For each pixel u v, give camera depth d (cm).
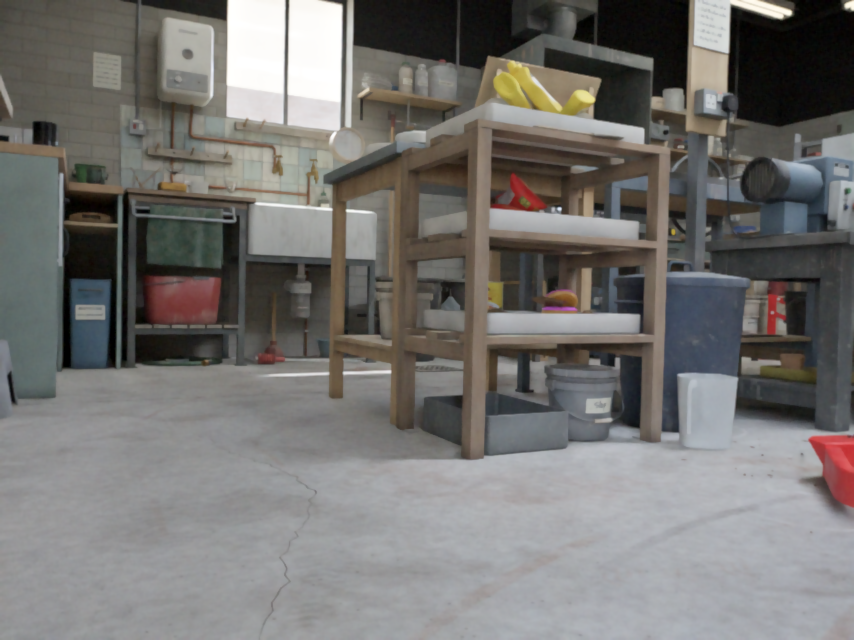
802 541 115.7
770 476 159.2
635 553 108.7
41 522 116.7
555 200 255.6
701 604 90.7
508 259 513.2
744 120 618.8
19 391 247.0
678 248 496.4
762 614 88.1
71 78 382.9
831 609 89.9
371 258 407.3
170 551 105.1
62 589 90.9
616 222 191.3
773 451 186.4
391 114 468.1
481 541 112.6
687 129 247.7
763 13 507.6
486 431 173.1
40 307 249.1
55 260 250.7
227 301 415.7
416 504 131.9
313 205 445.4
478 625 83.6
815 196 244.8
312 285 447.8
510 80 183.4
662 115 557.3
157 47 401.9
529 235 174.0
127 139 395.8
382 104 465.0
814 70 608.7
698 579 98.9
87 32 385.6
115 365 353.8
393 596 91.2
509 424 175.6
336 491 139.4
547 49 454.6
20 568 97.3
